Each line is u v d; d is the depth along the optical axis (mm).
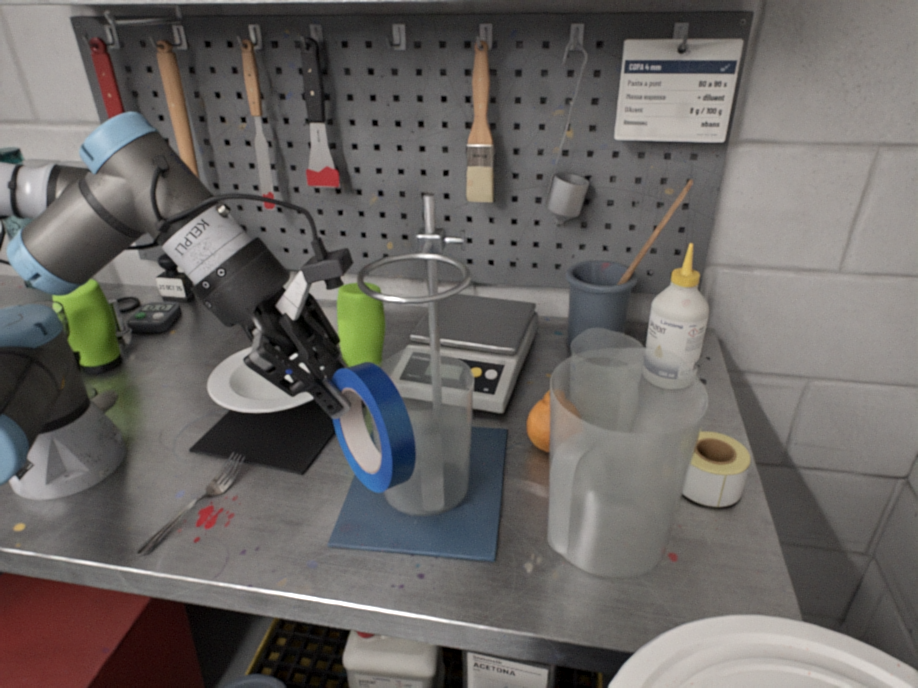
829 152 937
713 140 896
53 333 710
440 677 1351
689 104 879
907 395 1102
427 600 624
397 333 1087
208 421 881
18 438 601
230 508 737
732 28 864
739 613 606
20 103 1153
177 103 1009
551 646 592
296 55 994
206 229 536
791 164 955
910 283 1007
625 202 1008
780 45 883
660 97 882
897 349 1065
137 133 516
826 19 858
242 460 781
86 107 1132
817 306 1055
